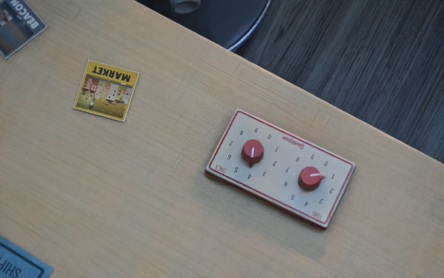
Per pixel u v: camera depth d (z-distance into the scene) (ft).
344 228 4.587
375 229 4.586
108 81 4.759
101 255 4.547
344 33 7.529
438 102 7.390
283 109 4.736
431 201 4.622
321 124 4.717
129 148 4.681
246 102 4.744
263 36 7.519
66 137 4.693
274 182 4.587
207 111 4.731
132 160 4.666
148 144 4.686
